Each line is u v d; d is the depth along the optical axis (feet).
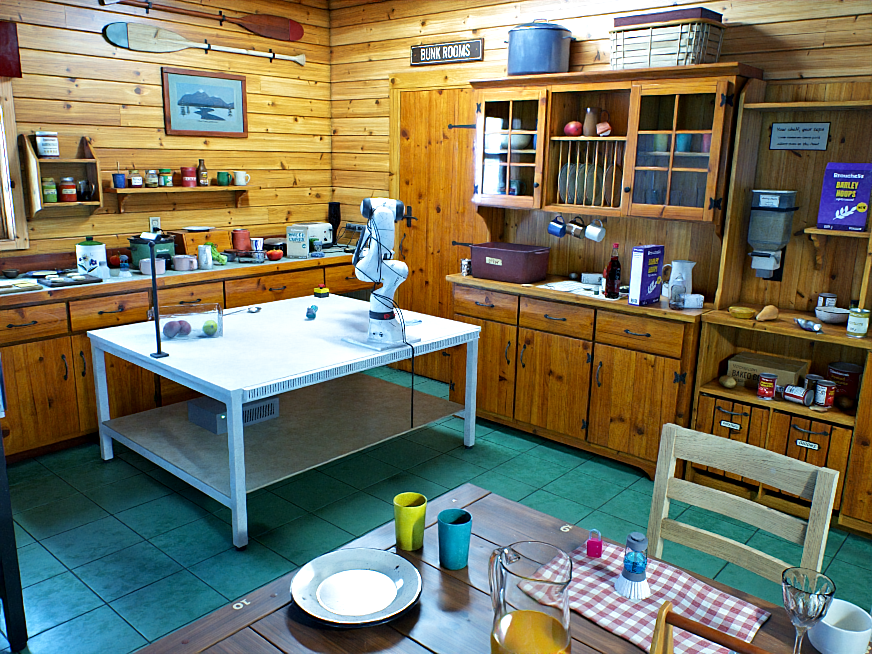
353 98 17.671
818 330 10.114
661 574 4.972
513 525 5.602
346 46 17.535
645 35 11.555
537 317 13.079
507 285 13.347
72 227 14.036
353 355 10.844
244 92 16.262
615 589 4.783
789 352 11.880
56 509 10.781
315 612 4.335
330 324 12.759
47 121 13.375
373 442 11.568
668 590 4.790
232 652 4.118
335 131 18.287
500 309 13.605
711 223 11.392
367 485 11.780
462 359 14.442
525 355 13.396
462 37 15.231
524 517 5.729
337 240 17.870
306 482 11.839
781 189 11.553
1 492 7.335
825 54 10.889
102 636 8.008
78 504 10.946
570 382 12.839
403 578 4.729
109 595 8.743
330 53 17.943
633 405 12.088
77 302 12.350
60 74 13.404
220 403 12.159
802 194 11.363
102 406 12.151
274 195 17.434
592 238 12.929
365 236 12.286
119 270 14.028
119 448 13.015
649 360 11.762
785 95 11.292
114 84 14.166
